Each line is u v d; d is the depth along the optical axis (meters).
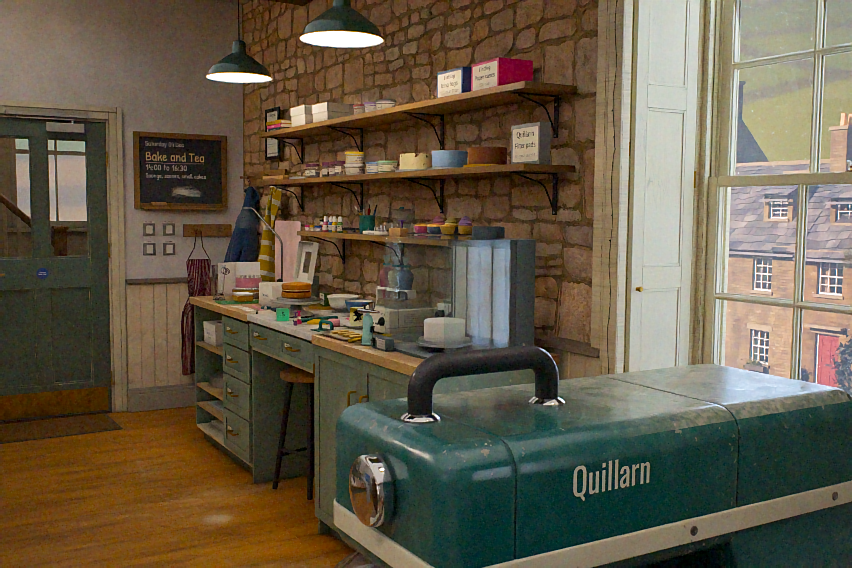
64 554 3.745
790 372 3.046
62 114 5.988
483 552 0.499
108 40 6.144
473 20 4.009
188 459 5.175
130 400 6.341
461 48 4.094
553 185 3.533
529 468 0.511
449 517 0.491
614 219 3.163
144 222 6.357
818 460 0.645
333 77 5.283
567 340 3.481
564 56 3.479
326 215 5.467
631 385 0.678
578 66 3.413
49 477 4.810
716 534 0.593
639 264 3.204
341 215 5.278
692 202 3.316
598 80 3.209
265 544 3.874
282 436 4.564
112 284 6.268
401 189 4.636
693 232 3.333
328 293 4.943
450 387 3.185
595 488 0.537
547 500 0.519
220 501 4.438
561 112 3.504
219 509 4.320
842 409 0.656
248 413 4.709
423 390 0.553
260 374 4.704
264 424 4.736
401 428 0.545
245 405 4.764
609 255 3.187
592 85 3.351
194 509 4.317
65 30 6.001
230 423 4.995
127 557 3.718
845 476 0.663
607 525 0.545
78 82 6.067
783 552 0.634
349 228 4.677
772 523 0.625
